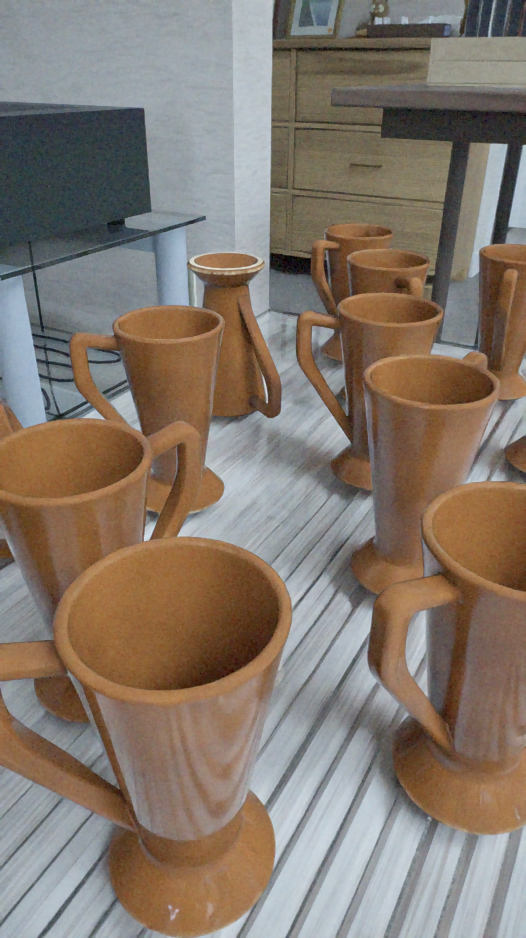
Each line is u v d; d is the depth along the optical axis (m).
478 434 0.390
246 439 0.673
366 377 0.400
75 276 1.371
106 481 0.360
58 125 0.837
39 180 0.836
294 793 0.343
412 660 0.422
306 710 0.387
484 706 0.279
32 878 0.312
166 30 1.048
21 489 0.342
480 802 0.310
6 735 0.227
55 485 0.357
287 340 0.911
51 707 0.365
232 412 0.678
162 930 0.272
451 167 0.940
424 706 0.278
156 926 0.273
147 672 0.277
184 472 0.362
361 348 0.506
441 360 0.430
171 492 0.373
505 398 0.712
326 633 0.441
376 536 0.456
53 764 0.242
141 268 1.278
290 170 2.450
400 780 0.330
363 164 2.280
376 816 0.333
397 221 2.339
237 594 0.261
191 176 1.139
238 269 0.613
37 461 0.348
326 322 0.514
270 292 2.520
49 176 0.847
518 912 0.296
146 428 0.507
